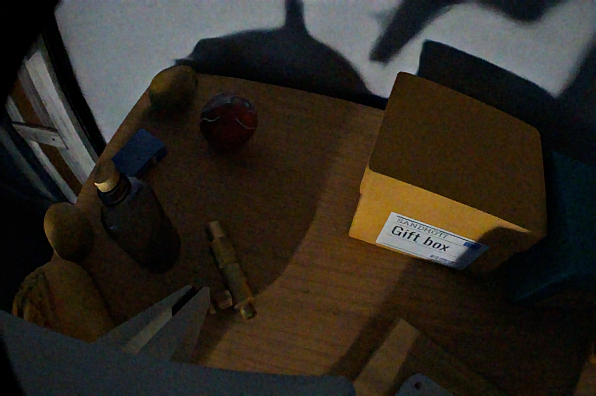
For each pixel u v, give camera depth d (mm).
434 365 208
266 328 216
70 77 341
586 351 240
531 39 228
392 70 301
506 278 262
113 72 337
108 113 417
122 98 384
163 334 95
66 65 317
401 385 200
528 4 200
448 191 182
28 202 780
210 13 262
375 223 229
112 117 426
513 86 279
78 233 180
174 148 263
